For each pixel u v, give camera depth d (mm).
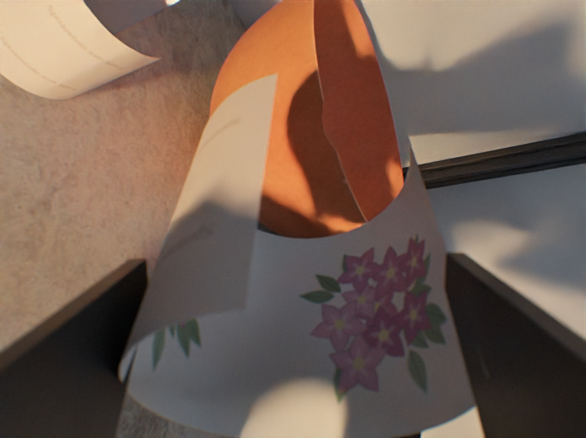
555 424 57
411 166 144
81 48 199
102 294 78
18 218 219
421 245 130
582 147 629
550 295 596
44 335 61
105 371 79
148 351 101
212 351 128
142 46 326
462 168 712
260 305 151
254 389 128
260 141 96
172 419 106
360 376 129
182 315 66
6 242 211
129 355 88
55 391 63
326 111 482
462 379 96
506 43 495
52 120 245
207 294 66
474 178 720
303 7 267
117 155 287
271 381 132
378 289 146
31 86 229
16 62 213
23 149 227
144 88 321
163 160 329
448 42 499
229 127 109
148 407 99
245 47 297
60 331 64
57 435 63
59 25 190
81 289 246
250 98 116
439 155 728
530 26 470
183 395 112
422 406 109
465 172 706
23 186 223
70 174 251
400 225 150
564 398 55
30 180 228
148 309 76
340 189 266
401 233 147
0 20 198
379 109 469
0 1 193
